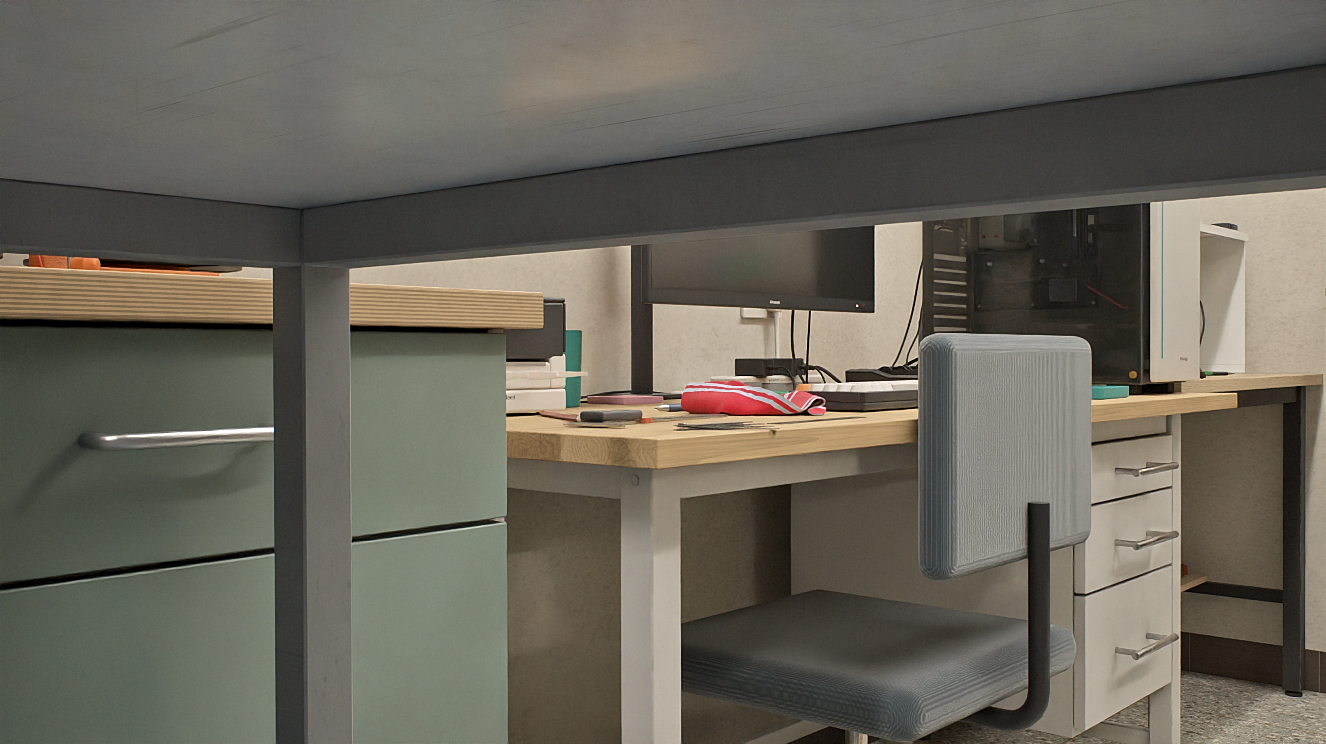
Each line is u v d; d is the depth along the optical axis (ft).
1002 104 1.401
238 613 2.766
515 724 5.943
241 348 2.769
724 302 5.494
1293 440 9.434
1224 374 8.572
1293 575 9.444
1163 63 1.206
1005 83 1.292
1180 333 6.704
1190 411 6.295
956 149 1.462
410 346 3.118
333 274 2.410
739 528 7.253
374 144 1.650
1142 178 1.320
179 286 2.584
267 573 2.820
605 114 1.451
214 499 2.722
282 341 2.405
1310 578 9.605
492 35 1.093
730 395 4.469
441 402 3.193
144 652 2.605
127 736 2.578
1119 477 6.185
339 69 1.220
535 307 3.341
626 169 1.808
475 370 3.277
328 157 1.756
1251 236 9.866
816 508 6.893
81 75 1.242
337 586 2.420
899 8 1.012
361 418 3.009
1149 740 6.858
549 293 6.097
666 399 6.124
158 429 2.625
